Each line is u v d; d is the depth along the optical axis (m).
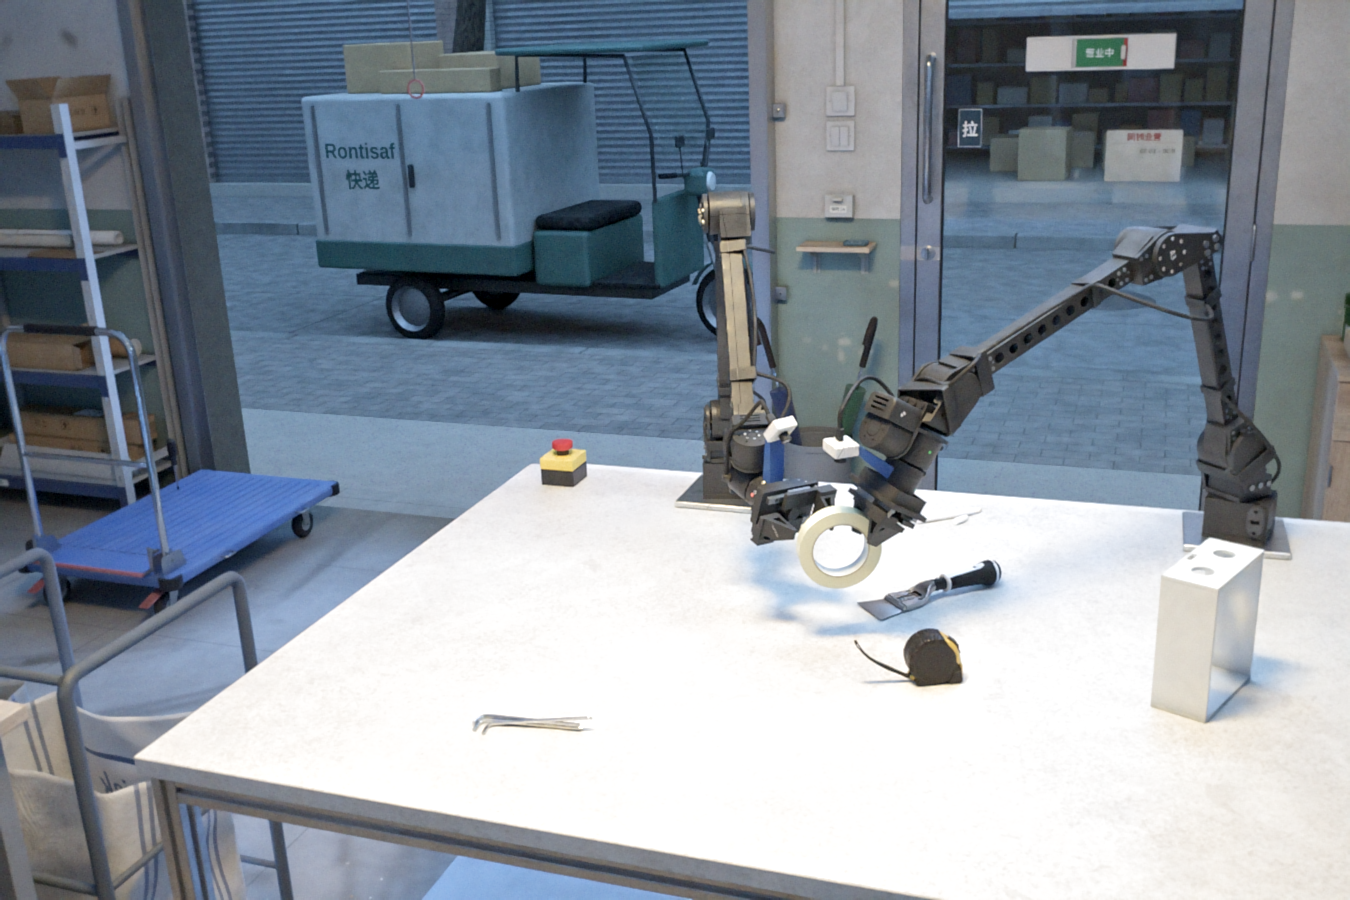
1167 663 1.646
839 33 3.844
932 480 4.184
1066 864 1.378
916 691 1.739
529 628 1.963
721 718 1.692
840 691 1.747
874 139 3.918
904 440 1.769
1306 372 3.715
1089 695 1.711
